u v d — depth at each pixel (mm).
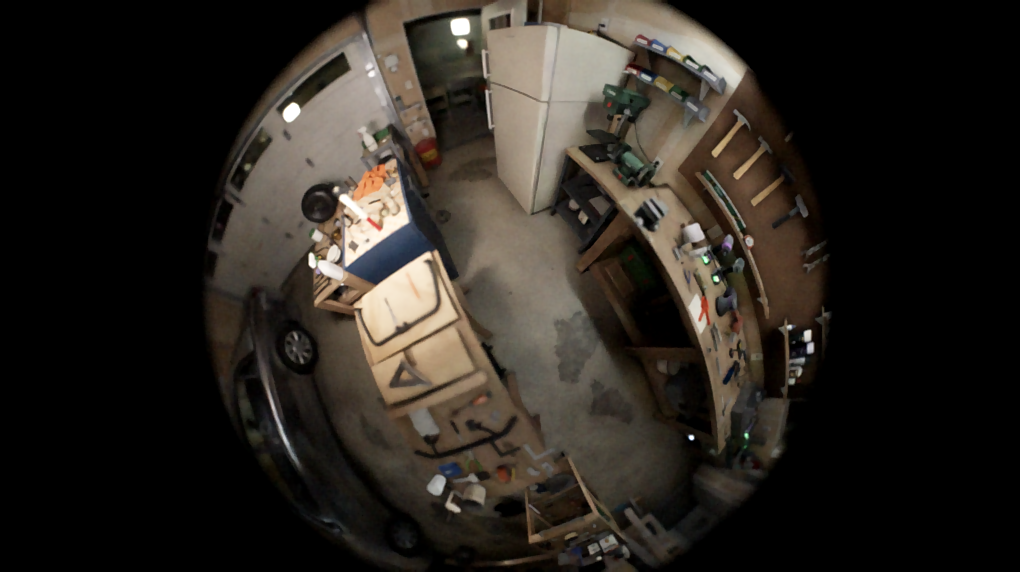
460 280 1567
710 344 552
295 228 1220
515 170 1384
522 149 1087
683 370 1044
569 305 1518
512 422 601
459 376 646
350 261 628
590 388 1318
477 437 595
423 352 667
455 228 1716
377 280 865
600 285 1436
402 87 924
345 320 1422
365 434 1069
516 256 1636
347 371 1266
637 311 1273
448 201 1819
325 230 891
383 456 1011
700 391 824
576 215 1592
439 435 587
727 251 471
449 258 1371
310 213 722
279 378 525
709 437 466
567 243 1682
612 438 1159
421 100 1214
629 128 823
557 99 635
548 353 1407
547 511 588
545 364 1381
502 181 1814
